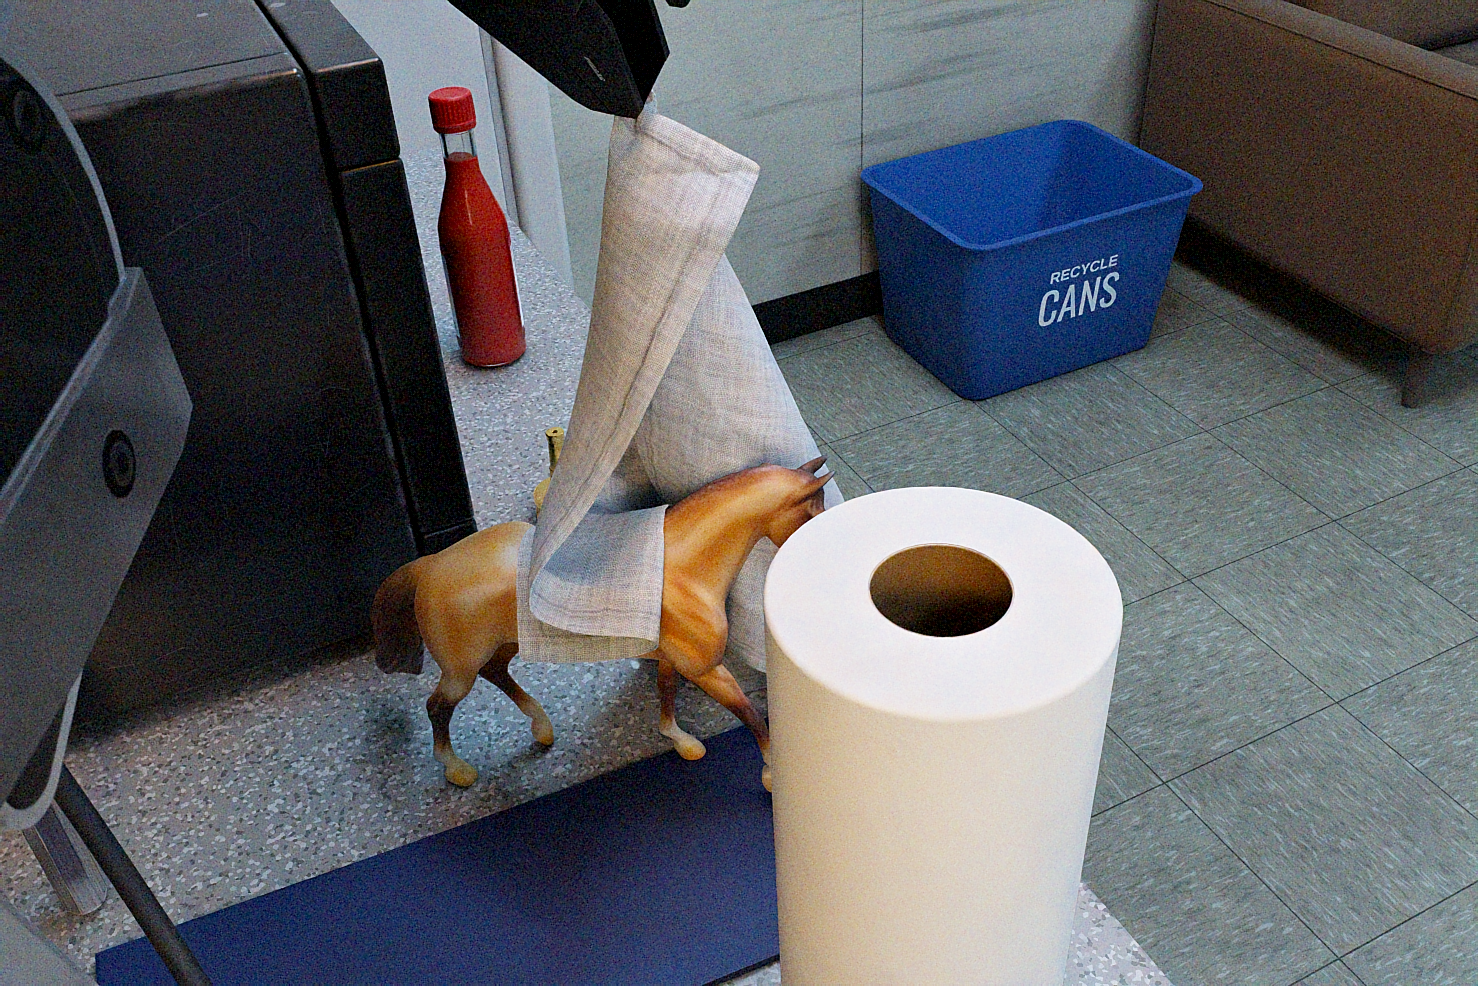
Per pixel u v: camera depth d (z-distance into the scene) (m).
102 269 0.164
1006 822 0.367
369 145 0.564
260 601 0.656
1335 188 2.393
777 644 0.367
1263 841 1.698
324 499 0.642
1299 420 2.445
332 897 0.574
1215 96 2.584
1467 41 2.777
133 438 0.164
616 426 0.503
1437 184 2.198
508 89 1.366
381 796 0.624
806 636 0.367
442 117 0.834
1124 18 2.711
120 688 0.646
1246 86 2.508
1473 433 2.389
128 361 0.164
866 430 2.479
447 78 1.331
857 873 0.388
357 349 0.610
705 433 0.553
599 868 0.581
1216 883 1.651
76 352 0.155
